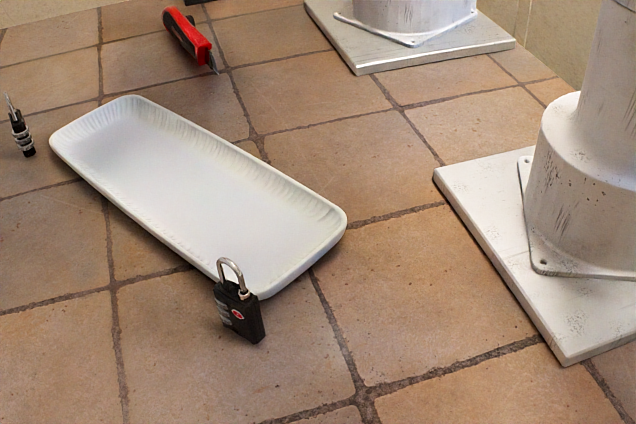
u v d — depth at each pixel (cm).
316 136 54.7
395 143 53.3
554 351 36.0
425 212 46.5
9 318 40.6
